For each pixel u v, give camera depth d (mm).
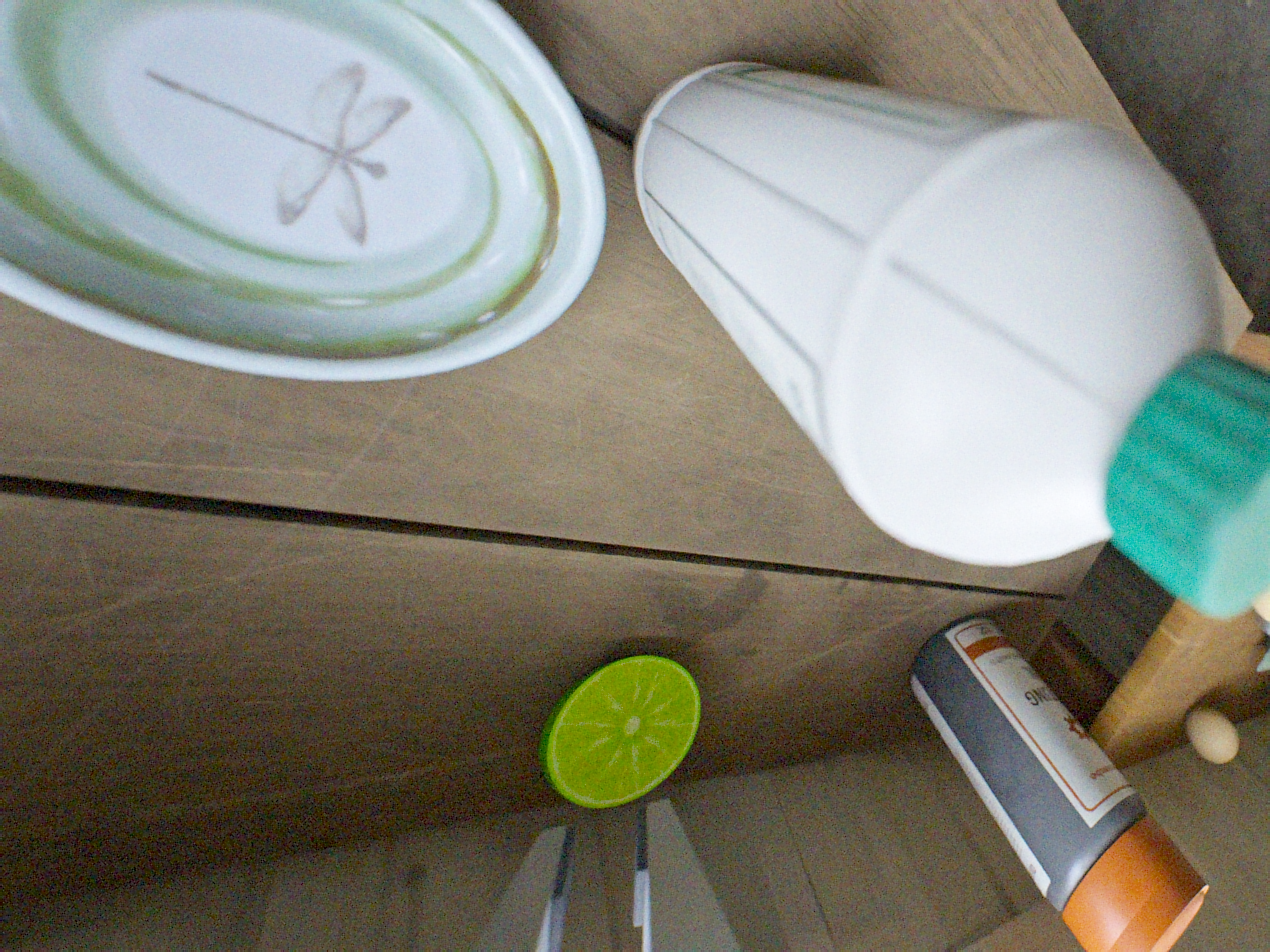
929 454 66
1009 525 74
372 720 184
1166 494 59
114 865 161
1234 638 564
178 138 110
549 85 128
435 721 196
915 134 75
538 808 238
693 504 219
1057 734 307
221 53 109
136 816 159
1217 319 76
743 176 95
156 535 137
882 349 63
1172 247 70
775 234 83
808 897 276
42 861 151
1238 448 55
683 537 222
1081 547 425
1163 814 542
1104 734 470
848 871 320
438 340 139
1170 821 539
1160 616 1134
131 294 109
